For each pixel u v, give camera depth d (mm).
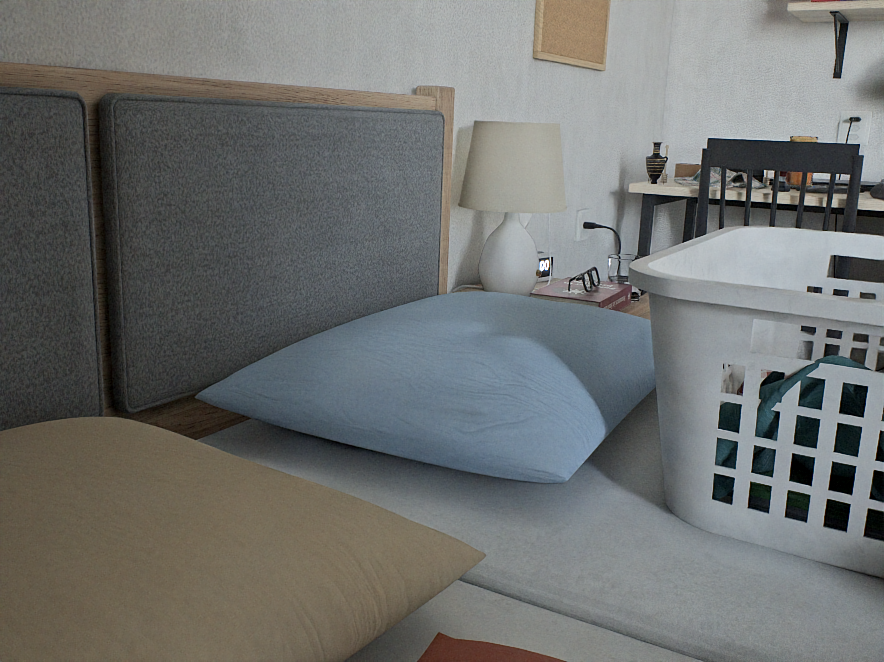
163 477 640
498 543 843
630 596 765
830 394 764
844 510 851
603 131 2552
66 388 965
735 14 2853
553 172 1697
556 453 863
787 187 2400
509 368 993
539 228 2260
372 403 965
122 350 1030
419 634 683
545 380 982
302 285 1284
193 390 1140
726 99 2916
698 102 2964
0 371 888
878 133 2705
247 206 1168
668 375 852
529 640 682
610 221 2720
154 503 595
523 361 1011
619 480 993
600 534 856
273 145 1189
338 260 1358
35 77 916
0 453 679
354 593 582
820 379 774
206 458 709
